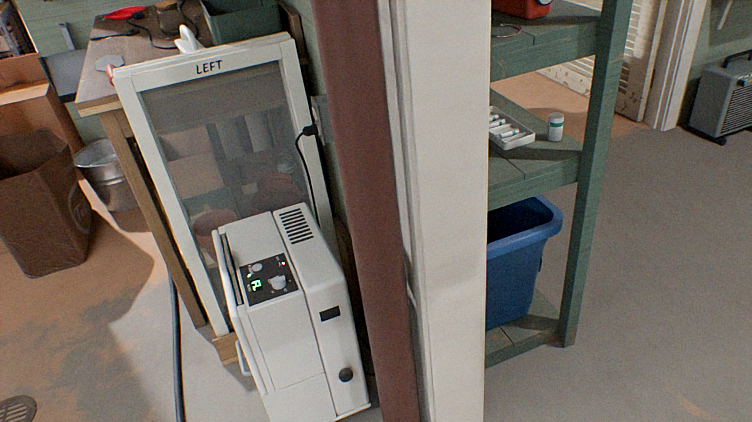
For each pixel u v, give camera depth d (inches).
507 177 44.85
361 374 51.07
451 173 34.03
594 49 40.83
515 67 38.93
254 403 57.81
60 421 58.52
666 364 56.45
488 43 30.32
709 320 60.58
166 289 74.75
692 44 87.42
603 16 39.08
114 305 73.14
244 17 50.19
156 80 46.44
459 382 46.95
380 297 38.11
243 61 48.39
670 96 92.33
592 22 39.45
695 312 61.72
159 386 61.02
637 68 95.02
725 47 91.42
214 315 59.69
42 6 81.45
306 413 50.97
